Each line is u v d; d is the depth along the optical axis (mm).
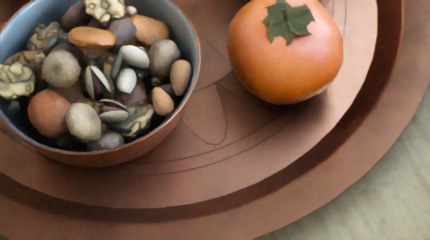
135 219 484
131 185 508
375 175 511
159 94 484
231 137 525
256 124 530
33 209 484
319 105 537
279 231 492
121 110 474
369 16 576
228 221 476
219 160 517
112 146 472
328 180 488
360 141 503
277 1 507
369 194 504
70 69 470
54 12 530
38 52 498
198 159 517
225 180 509
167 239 470
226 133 527
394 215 495
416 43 542
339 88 544
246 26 505
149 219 484
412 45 542
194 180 509
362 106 527
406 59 536
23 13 514
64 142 487
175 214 488
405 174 510
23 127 505
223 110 536
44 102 474
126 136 478
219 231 471
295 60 492
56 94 475
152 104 497
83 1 501
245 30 504
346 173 489
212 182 508
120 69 506
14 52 517
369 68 552
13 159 520
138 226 477
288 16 499
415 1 562
